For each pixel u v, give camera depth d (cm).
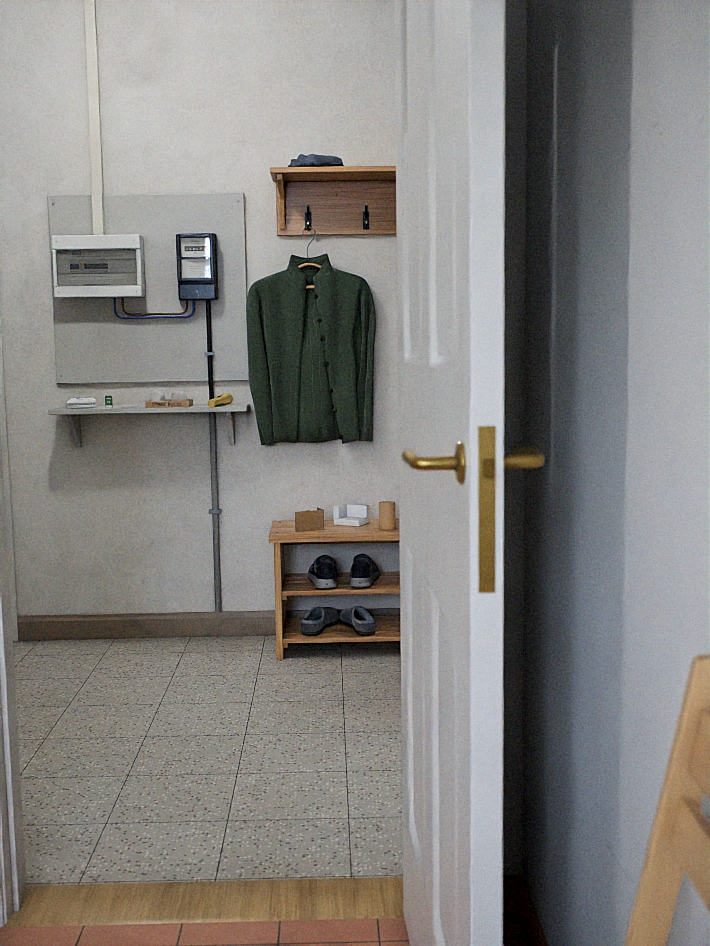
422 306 173.6
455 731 151.8
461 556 139.0
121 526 440.6
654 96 128.3
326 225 424.8
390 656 414.4
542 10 192.2
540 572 203.4
